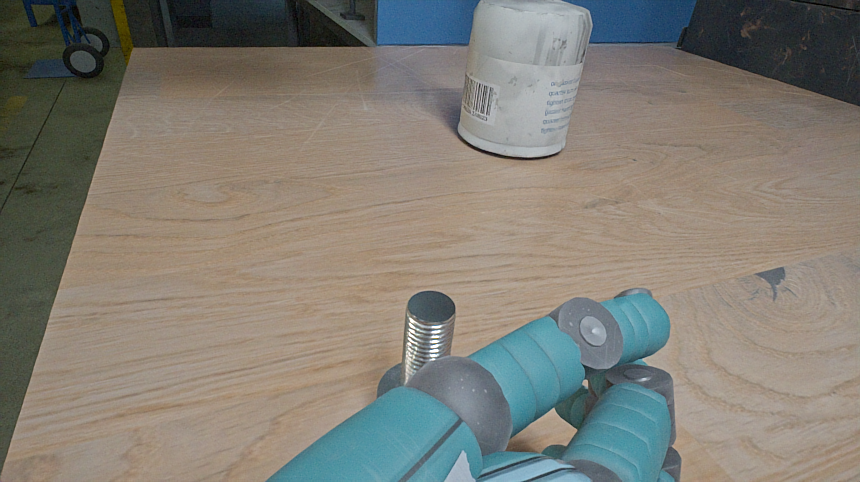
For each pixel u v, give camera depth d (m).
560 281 0.262
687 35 1.011
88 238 0.259
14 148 2.109
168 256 0.252
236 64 0.553
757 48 0.891
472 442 0.069
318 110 0.451
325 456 0.064
